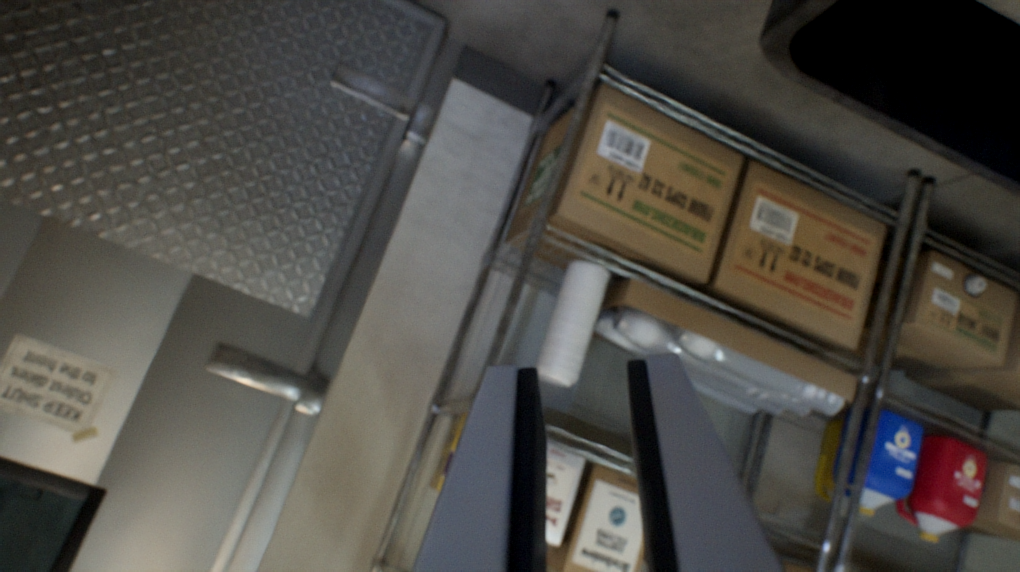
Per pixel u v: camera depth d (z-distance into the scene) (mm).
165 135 1879
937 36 675
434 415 2031
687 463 68
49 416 1736
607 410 2234
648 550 66
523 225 2013
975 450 2087
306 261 1936
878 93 653
